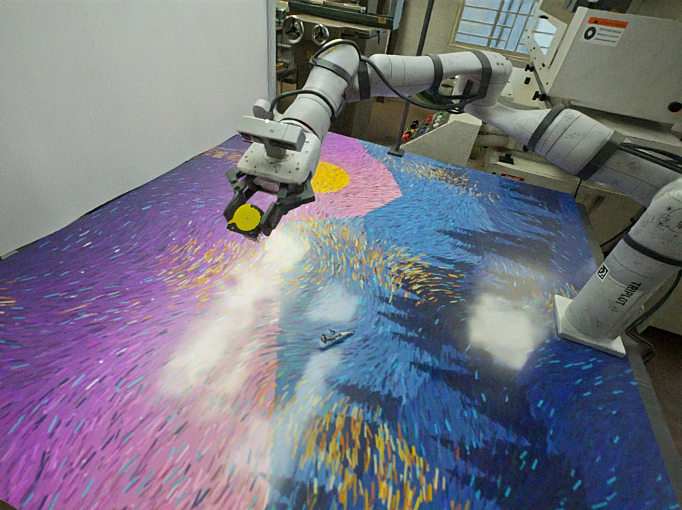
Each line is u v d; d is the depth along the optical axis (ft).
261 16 4.146
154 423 1.670
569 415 1.954
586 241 3.396
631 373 2.231
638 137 4.002
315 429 1.732
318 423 1.757
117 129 2.854
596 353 2.323
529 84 7.780
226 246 2.720
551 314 2.558
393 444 1.721
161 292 2.291
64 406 1.685
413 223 3.288
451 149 5.703
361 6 10.388
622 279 2.096
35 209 2.453
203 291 2.339
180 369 1.894
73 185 2.670
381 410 1.847
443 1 13.932
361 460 1.648
